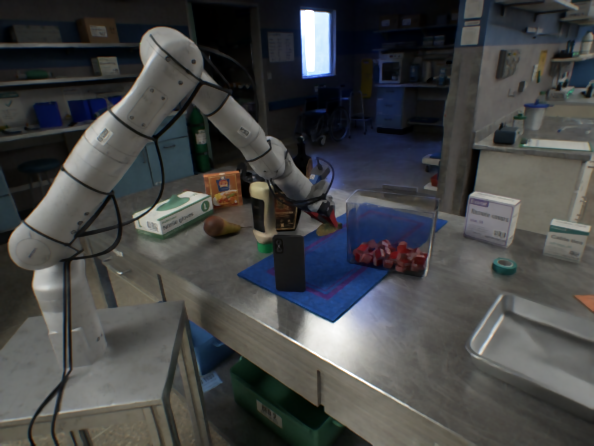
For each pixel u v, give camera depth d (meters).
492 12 1.911
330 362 0.674
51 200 0.646
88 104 3.683
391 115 6.743
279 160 0.843
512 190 2.125
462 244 1.057
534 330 0.721
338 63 7.111
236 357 1.522
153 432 0.737
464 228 1.093
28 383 0.755
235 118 0.749
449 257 0.994
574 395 0.584
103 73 3.850
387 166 4.959
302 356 0.723
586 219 3.193
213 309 0.948
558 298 0.813
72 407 0.696
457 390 0.605
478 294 0.839
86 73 3.897
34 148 3.703
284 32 5.862
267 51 5.699
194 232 1.212
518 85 2.716
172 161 4.242
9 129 3.206
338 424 1.090
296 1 5.915
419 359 0.669
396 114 6.654
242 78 6.774
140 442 1.489
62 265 0.750
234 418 1.264
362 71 7.379
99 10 3.855
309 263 0.989
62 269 0.745
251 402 1.234
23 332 0.902
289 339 0.734
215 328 0.976
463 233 1.100
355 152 5.750
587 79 4.385
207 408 1.305
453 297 0.832
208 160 4.824
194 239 1.164
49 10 3.539
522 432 0.535
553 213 2.029
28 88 3.555
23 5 3.387
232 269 0.986
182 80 0.625
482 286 0.866
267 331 0.776
